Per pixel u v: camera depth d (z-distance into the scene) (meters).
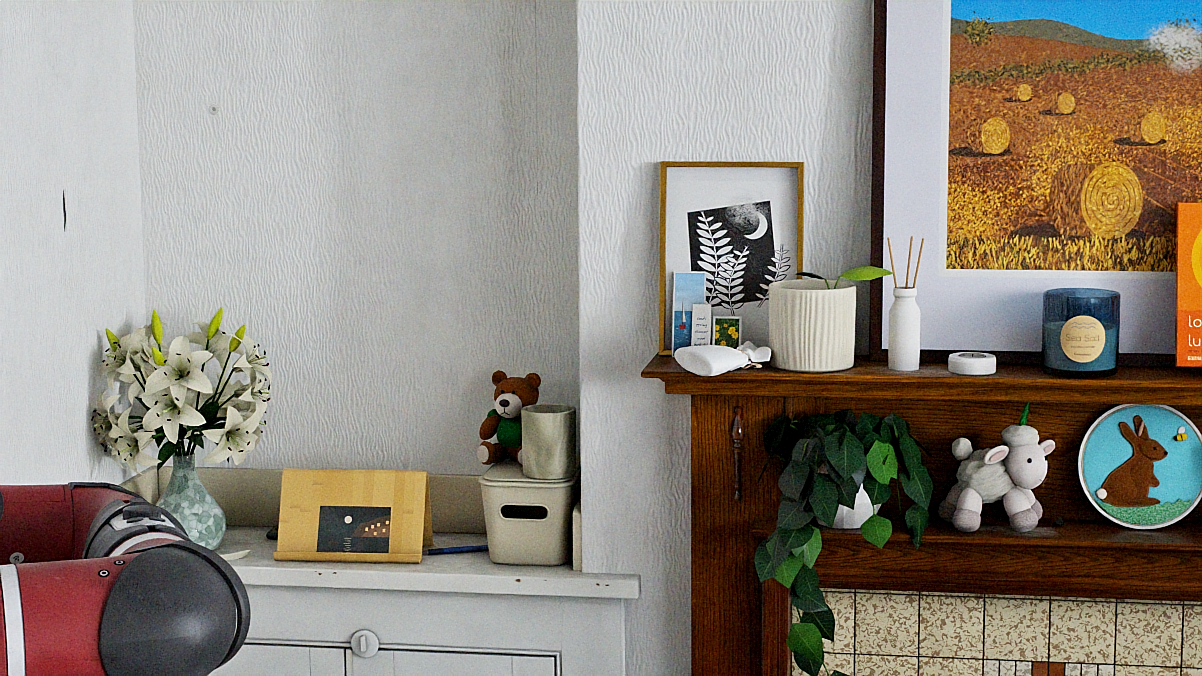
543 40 3.513
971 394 3.095
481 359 3.618
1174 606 3.241
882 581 3.215
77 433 3.418
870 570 3.209
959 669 3.311
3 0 3.121
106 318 3.530
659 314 3.267
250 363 3.515
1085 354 3.036
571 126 3.528
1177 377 3.047
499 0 3.515
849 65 3.203
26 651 1.446
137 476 3.656
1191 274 3.054
